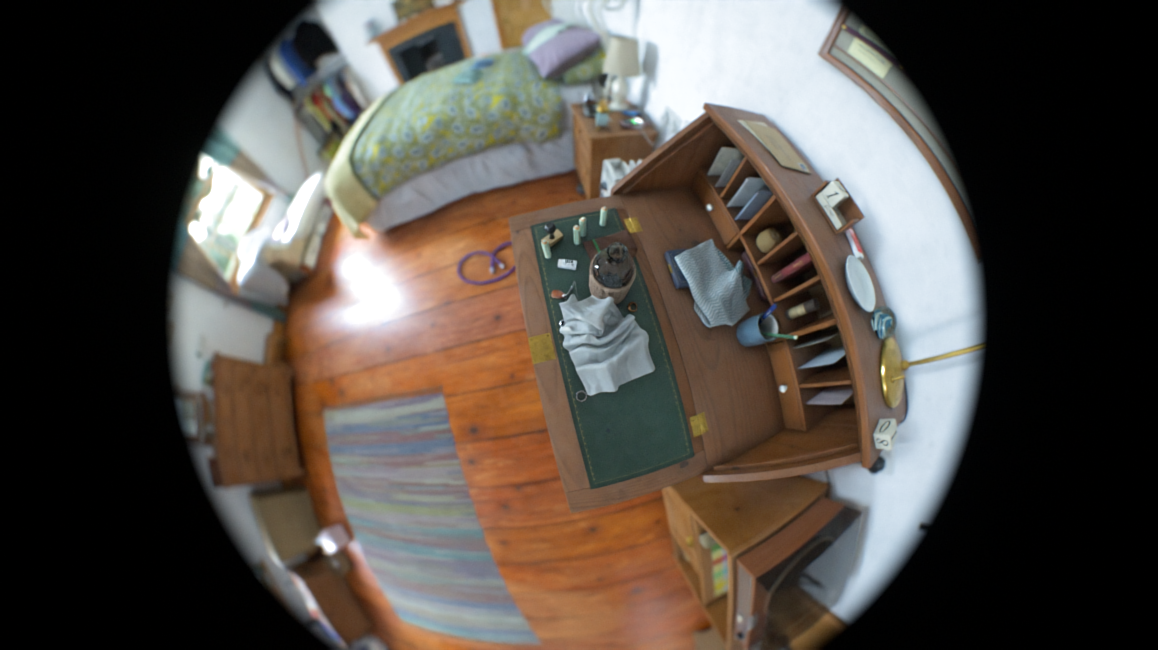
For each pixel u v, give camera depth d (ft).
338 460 3.431
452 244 4.852
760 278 1.506
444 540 3.067
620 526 3.214
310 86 3.065
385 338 4.290
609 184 2.855
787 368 1.354
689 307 1.701
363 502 3.170
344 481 3.280
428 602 2.402
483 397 3.939
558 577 2.884
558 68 2.867
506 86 3.079
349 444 3.574
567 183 5.219
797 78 0.735
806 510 1.069
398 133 3.010
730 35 0.968
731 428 1.434
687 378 1.564
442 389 3.983
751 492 1.779
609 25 2.553
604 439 1.467
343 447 3.541
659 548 3.014
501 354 4.147
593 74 3.100
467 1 3.242
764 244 1.460
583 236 1.883
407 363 4.130
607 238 1.869
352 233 4.169
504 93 3.088
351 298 4.620
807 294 1.436
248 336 2.873
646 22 1.770
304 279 4.977
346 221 3.796
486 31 4.843
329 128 5.156
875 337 0.667
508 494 3.436
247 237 2.590
